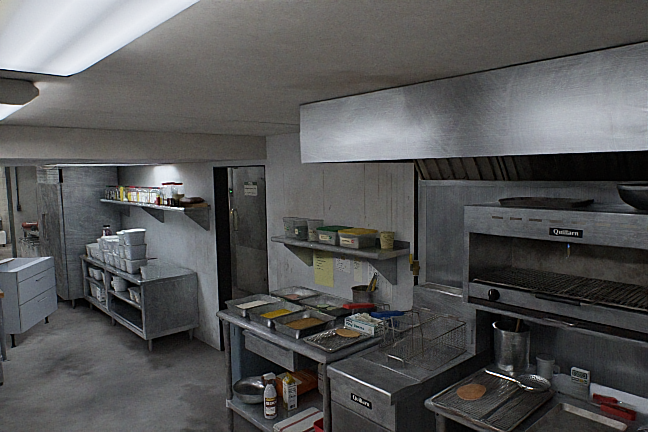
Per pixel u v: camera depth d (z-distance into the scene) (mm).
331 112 1949
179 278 4976
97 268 6152
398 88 1680
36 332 5523
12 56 878
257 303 3315
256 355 3550
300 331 2654
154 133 3313
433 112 1578
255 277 6902
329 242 3081
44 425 3468
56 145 2911
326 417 2485
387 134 1735
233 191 7176
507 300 1972
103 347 5009
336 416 2235
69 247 6322
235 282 7559
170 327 4944
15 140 2767
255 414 3091
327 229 3048
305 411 3036
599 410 1837
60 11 640
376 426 2040
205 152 3583
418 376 2124
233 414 3580
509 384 2022
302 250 3549
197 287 5122
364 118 1814
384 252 2748
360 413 2116
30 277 5234
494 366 2260
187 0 611
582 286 2128
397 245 2954
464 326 2371
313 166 3516
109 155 3122
